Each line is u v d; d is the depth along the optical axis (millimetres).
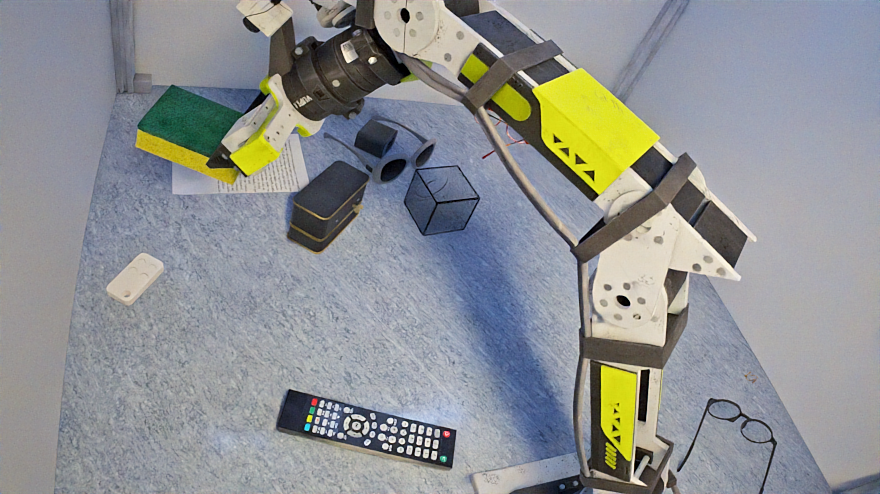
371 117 1013
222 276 697
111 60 795
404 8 356
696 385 824
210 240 728
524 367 750
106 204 709
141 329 610
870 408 712
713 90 988
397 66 409
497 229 922
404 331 730
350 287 751
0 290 373
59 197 544
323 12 397
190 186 778
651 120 1149
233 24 862
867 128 714
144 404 554
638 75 1163
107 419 528
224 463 543
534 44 365
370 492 573
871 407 711
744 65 916
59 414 510
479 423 672
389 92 1074
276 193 824
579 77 357
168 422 551
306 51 417
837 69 750
